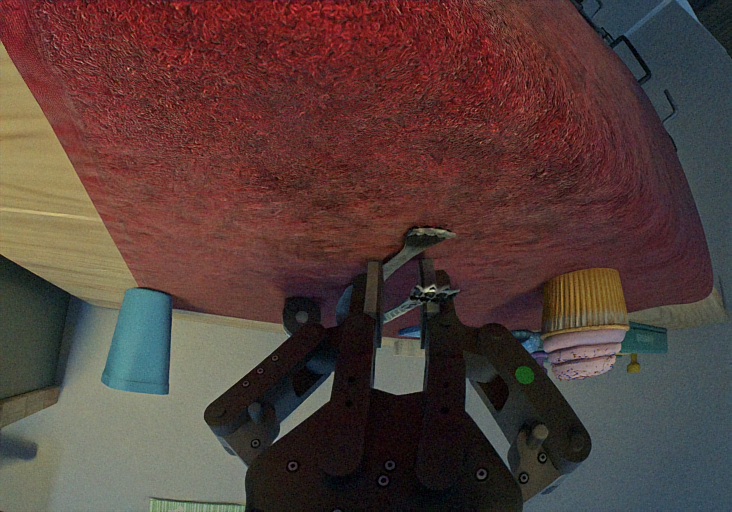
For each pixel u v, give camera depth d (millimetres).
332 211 107
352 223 113
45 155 108
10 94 76
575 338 82
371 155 73
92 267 289
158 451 611
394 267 139
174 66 57
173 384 641
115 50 55
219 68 56
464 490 52
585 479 206
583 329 78
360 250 137
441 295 89
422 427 67
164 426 622
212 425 107
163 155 93
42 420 623
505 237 89
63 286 451
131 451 611
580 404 281
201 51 52
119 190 120
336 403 87
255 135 76
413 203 89
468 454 58
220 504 579
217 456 607
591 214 51
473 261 118
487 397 79
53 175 123
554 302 101
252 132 75
